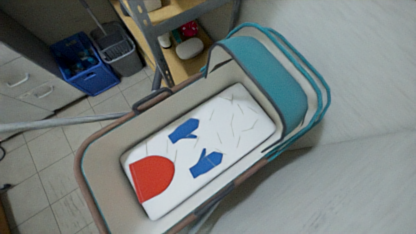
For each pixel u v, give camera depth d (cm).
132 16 45.6
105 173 50.8
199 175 58.9
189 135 62.5
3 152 117.2
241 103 68.1
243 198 65.4
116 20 130.5
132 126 51.1
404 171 26.6
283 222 35.0
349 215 25.8
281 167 69.7
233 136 64.0
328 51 41.6
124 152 62.0
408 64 30.5
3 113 101.0
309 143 69.5
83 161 44.0
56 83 105.3
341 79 42.7
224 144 62.9
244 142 63.4
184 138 62.5
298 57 39.8
